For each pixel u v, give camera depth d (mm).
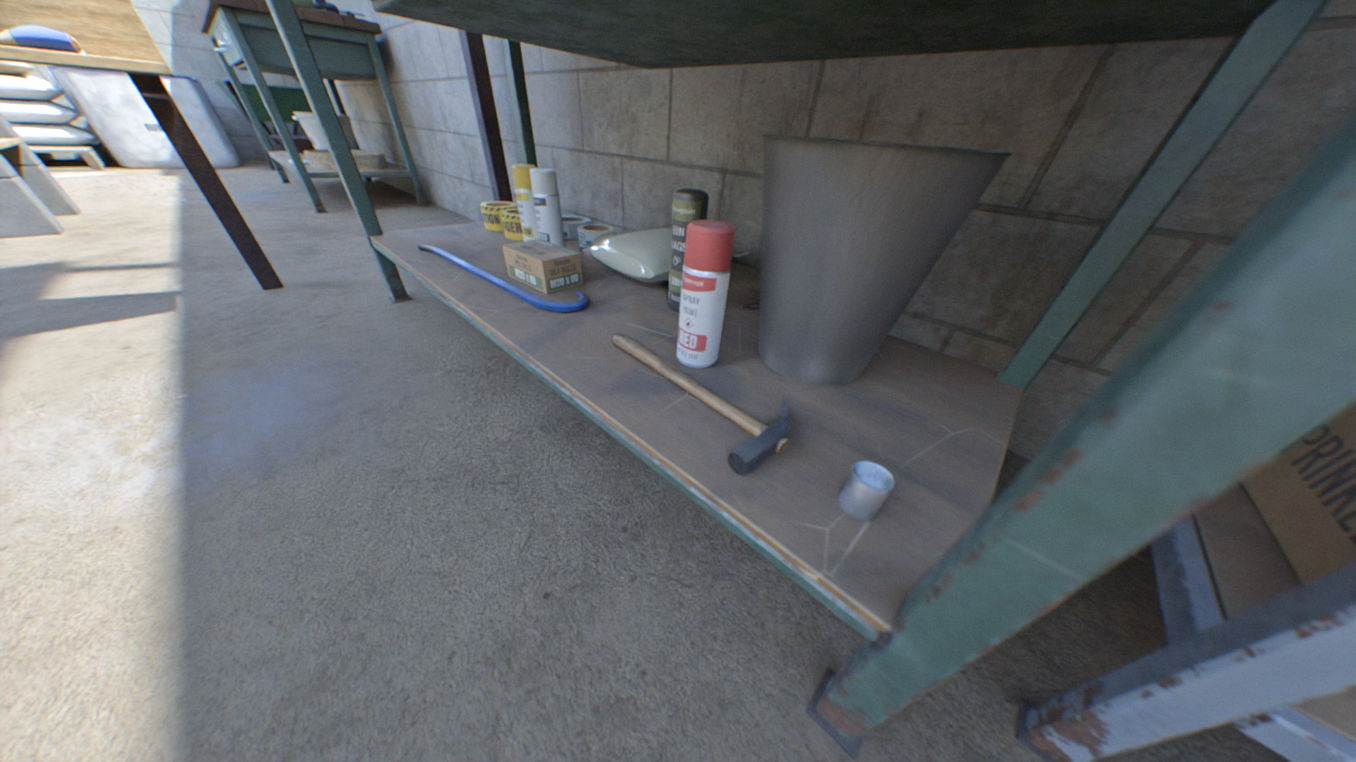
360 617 434
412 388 800
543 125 1347
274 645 406
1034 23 357
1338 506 326
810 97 738
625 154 1132
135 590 443
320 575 470
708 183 974
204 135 3006
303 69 830
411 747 348
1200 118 379
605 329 648
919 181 367
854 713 339
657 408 473
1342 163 99
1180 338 127
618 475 634
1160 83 469
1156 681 284
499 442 682
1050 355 531
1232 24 325
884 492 326
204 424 674
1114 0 294
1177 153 396
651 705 384
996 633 212
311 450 639
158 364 816
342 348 915
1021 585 192
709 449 417
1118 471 149
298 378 805
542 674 399
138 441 632
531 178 888
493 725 364
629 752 354
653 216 1154
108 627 411
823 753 361
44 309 986
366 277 1311
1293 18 329
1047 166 561
